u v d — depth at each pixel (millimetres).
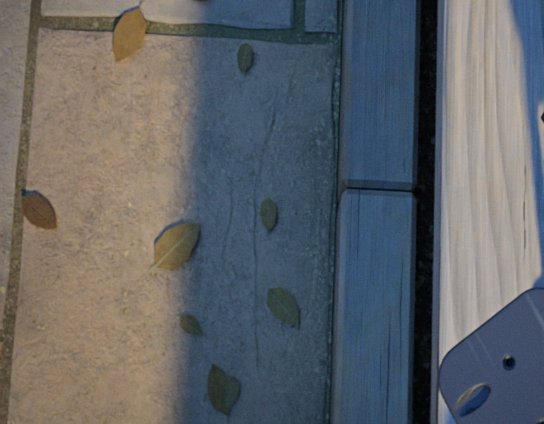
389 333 1417
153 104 1547
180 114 1548
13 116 1529
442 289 677
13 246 1505
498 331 442
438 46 724
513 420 438
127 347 1490
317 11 1586
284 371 1501
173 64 1559
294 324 1507
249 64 1561
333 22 1585
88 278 1501
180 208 1526
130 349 1490
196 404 1484
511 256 681
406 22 1486
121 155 1532
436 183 707
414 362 1522
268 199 1532
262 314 1511
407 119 1465
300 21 1587
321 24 1583
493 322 443
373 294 1424
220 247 1522
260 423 1487
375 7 1486
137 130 1540
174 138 1542
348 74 1471
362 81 1468
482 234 682
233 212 1532
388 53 1477
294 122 1559
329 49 1579
